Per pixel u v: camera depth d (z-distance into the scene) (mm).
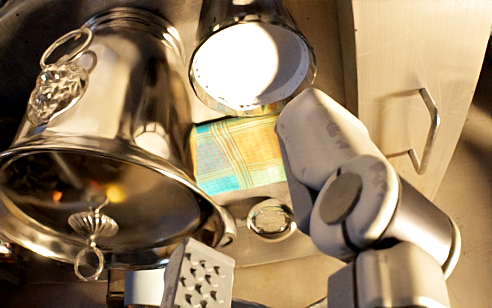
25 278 847
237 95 248
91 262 307
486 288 517
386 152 392
